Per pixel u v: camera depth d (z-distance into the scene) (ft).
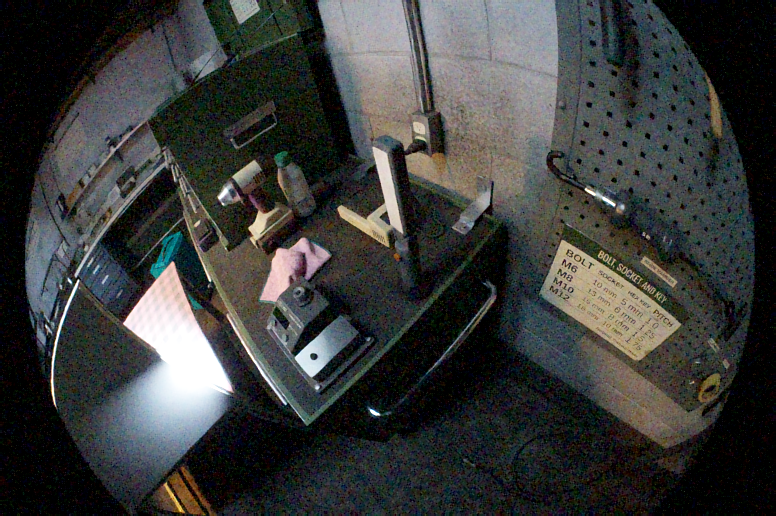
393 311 1.852
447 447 3.649
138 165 6.410
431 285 1.891
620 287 1.516
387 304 1.892
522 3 0.858
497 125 1.666
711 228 0.626
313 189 2.857
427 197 2.475
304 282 1.825
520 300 2.756
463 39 1.324
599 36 0.653
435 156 2.332
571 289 1.961
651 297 1.286
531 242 2.039
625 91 0.765
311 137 2.595
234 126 1.929
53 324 3.030
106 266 5.280
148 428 1.375
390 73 1.961
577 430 3.215
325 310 1.695
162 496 2.615
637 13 0.309
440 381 3.504
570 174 1.401
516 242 2.289
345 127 2.973
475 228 2.168
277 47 1.780
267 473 3.573
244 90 1.824
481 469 3.248
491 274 2.645
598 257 1.568
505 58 1.243
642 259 1.247
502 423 3.707
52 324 2.778
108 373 1.005
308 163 2.734
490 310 3.352
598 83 0.870
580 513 2.047
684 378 1.008
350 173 2.913
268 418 2.873
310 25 1.837
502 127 1.647
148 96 5.394
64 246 4.165
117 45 2.326
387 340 1.732
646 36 0.391
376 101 2.329
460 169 2.225
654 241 0.932
